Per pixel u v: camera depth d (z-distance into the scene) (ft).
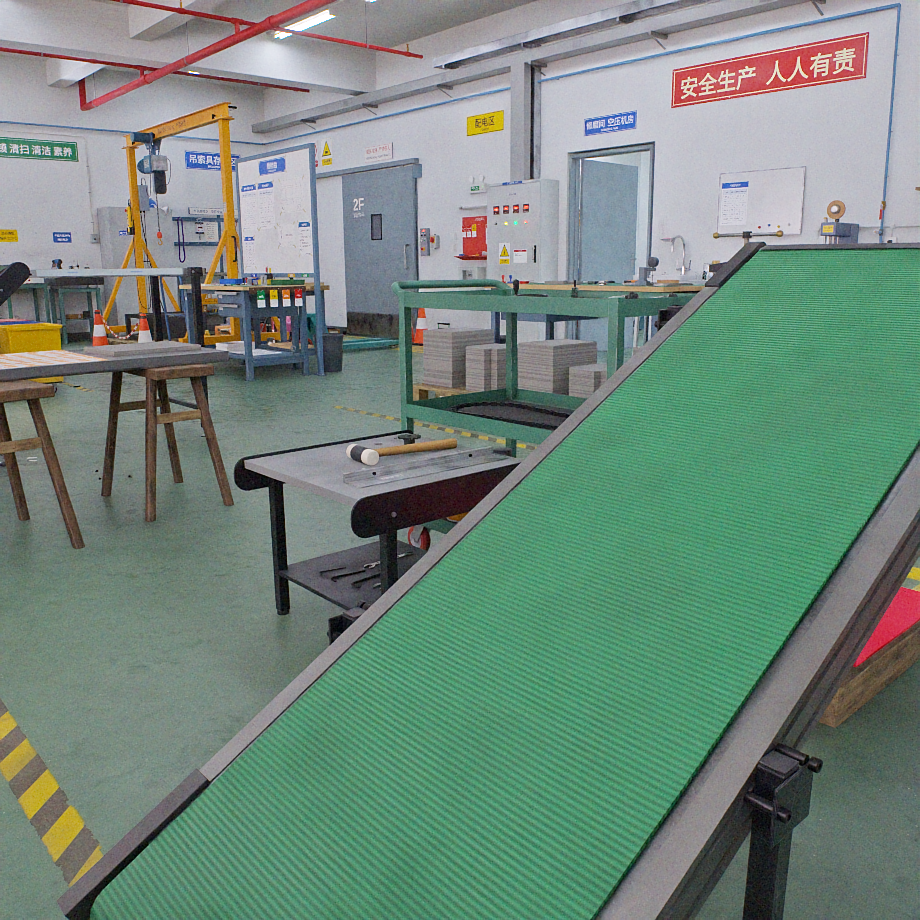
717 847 2.329
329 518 10.597
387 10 29.342
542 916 2.259
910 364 3.629
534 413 8.871
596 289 17.914
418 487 6.259
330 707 3.231
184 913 2.691
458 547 3.767
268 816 2.899
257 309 23.517
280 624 7.448
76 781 5.139
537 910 2.278
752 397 3.868
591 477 3.826
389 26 31.332
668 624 2.944
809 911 4.048
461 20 30.638
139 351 10.587
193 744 5.556
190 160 40.455
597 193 29.285
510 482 4.066
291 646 7.012
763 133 23.140
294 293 24.046
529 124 28.853
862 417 3.461
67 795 4.998
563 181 28.733
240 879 2.723
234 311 23.570
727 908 4.081
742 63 23.243
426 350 19.326
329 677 3.375
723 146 24.104
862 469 3.212
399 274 35.905
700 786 2.423
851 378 3.705
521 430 7.535
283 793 2.961
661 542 3.301
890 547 2.872
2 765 5.291
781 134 22.761
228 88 41.131
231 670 6.592
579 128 27.871
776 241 23.360
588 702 2.797
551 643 3.079
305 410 18.624
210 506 11.160
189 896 2.740
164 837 2.993
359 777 2.895
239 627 7.387
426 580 3.658
